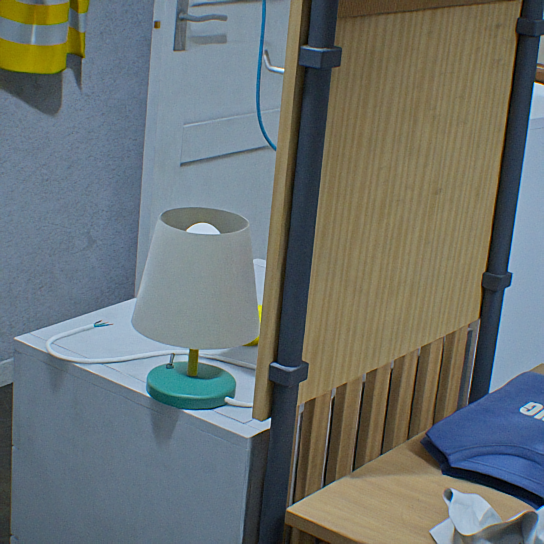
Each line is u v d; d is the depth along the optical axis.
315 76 1.657
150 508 1.969
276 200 1.719
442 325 2.143
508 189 2.155
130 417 1.955
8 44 3.433
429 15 1.875
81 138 3.840
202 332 1.834
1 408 3.697
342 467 2.009
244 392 1.965
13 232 3.724
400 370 2.081
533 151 2.309
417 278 2.039
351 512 1.745
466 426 1.937
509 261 2.352
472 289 2.194
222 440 1.858
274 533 1.849
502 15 2.042
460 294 2.165
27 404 2.084
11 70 3.460
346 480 1.827
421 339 2.099
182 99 3.735
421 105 1.919
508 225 2.173
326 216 1.799
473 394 2.267
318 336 1.860
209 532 1.908
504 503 1.801
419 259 2.029
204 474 1.891
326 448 2.002
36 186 3.748
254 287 1.887
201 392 1.899
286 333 1.761
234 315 1.849
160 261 1.843
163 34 3.608
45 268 3.861
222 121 3.889
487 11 2.002
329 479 2.009
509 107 2.135
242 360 2.074
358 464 2.068
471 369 2.370
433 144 1.974
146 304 1.861
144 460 1.956
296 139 1.700
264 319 1.768
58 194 3.826
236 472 1.854
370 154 1.846
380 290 1.961
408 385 2.105
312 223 1.719
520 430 1.934
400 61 1.845
